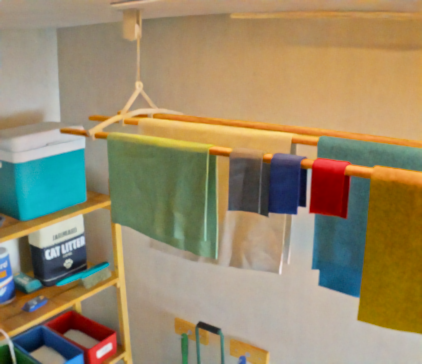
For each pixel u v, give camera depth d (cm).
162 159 103.8
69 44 188.0
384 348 136.4
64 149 168.2
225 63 147.5
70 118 197.1
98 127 117.2
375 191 77.6
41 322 207.3
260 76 141.5
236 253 111.2
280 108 140.1
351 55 123.8
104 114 184.2
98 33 176.9
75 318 216.5
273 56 137.5
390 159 85.2
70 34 186.4
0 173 160.2
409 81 116.3
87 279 184.4
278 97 139.7
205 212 99.6
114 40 172.7
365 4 103.9
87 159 196.1
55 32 191.0
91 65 182.8
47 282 182.1
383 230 78.1
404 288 77.6
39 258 180.0
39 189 161.9
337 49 125.7
